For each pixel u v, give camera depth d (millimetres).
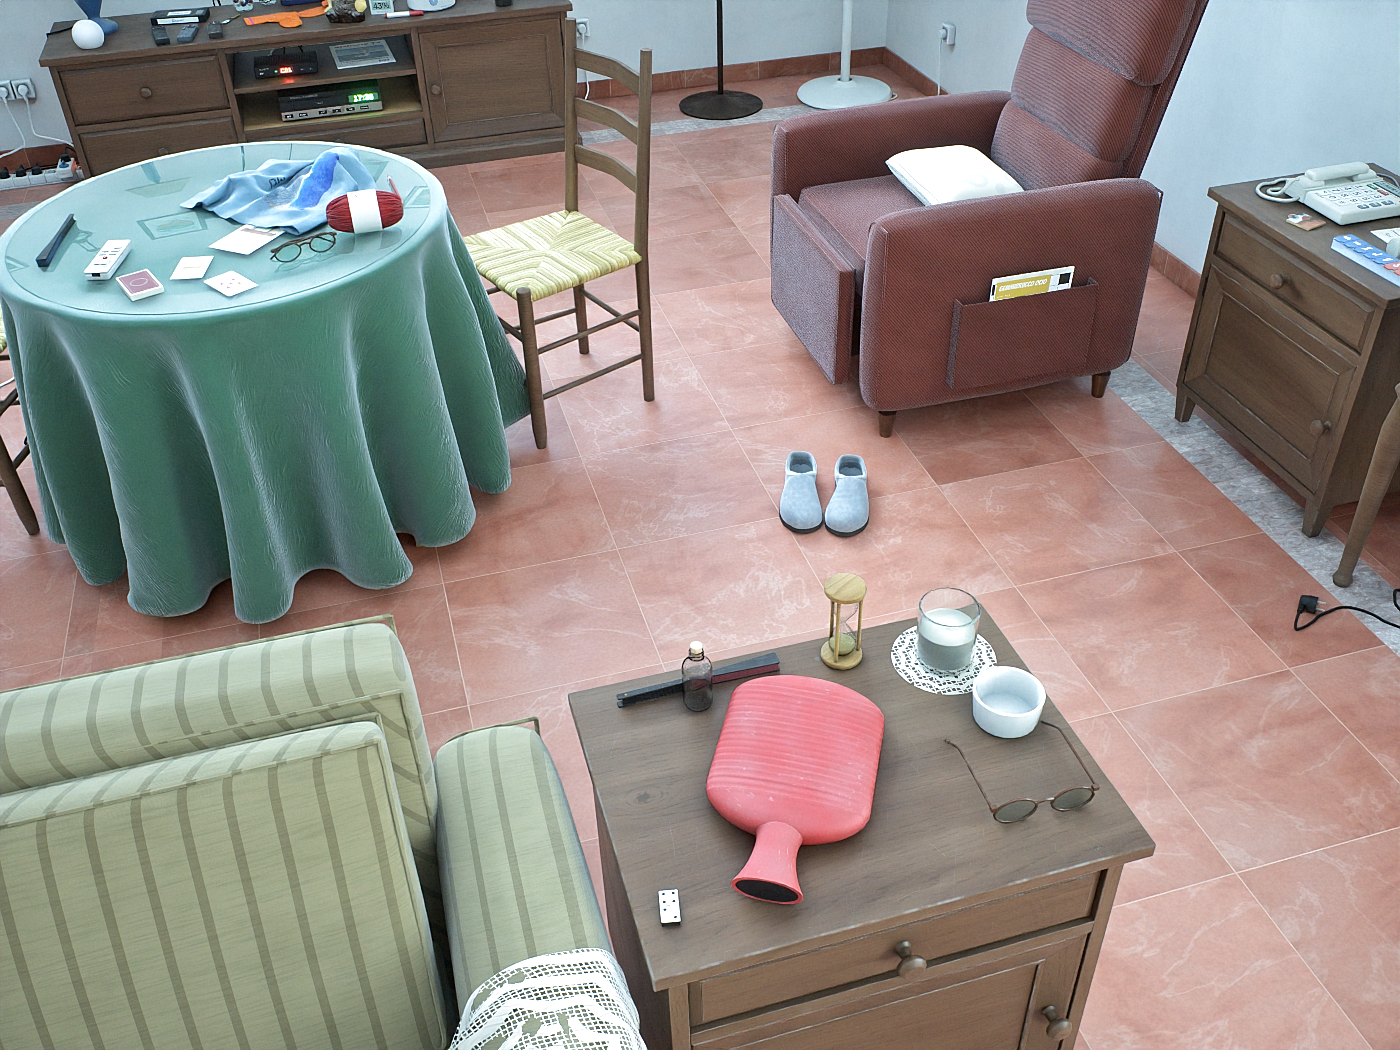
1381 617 2688
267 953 1367
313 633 1501
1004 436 3275
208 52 4407
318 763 1336
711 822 1513
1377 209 2777
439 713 2534
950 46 5073
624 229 4352
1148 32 2937
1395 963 2035
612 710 1665
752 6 5394
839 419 3359
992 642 1750
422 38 4580
